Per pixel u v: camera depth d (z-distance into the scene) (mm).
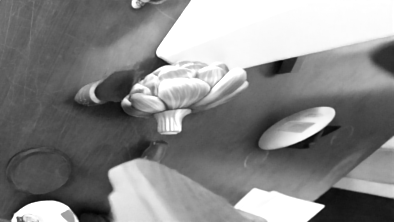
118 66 201
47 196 261
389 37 256
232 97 143
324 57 249
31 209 244
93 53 190
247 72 236
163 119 176
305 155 338
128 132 241
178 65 158
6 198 249
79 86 202
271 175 345
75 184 262
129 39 191
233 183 333
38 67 186
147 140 252
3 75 183
